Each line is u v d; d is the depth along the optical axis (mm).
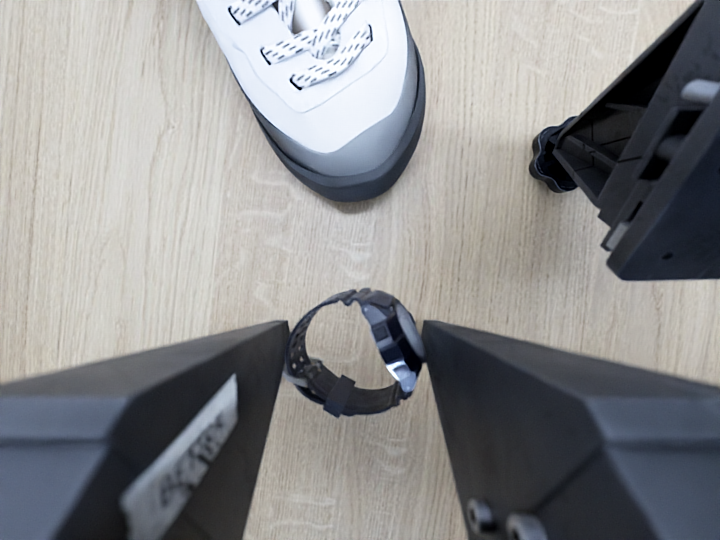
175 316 207
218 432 62
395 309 109
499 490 60
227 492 67
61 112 204
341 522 208
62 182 206
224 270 204
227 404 66
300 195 200
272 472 208
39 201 207
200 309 206
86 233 207
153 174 203
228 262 204
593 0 187
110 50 201
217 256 204
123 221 206
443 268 198
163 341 208
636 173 90
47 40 203
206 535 58
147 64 200
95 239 207
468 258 197
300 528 209
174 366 53
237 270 204
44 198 207
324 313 202
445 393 96
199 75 199
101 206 206
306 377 121
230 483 69
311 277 202
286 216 201
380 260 199
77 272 208
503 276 197
